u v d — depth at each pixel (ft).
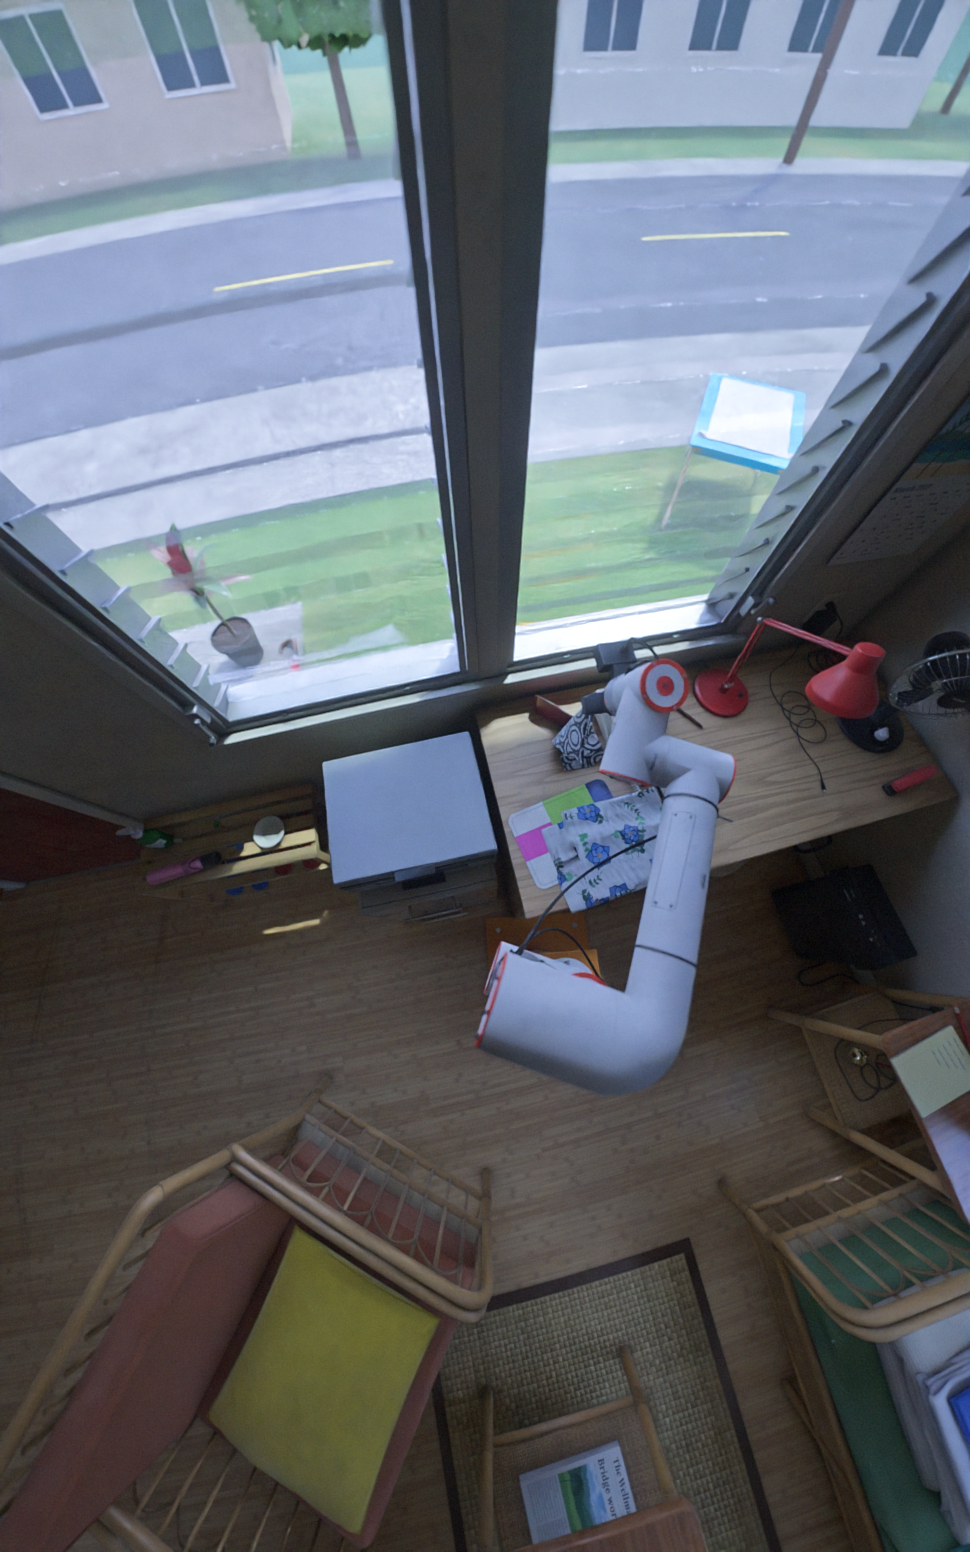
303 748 3.997
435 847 3.306
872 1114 3.904
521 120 1.007
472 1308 2.567
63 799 3.677
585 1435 3.089
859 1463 2.614
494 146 1.037
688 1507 2.403
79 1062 4.771
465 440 1.803
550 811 3.500
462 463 1.898
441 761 3.600
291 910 5.524
